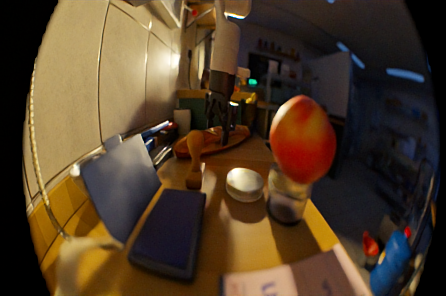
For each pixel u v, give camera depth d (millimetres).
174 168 269
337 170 1994
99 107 157
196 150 213
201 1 531
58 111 51
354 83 3269
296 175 125
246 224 160
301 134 110
